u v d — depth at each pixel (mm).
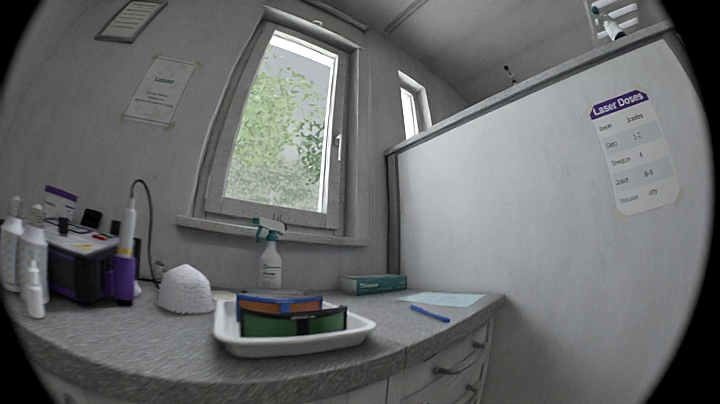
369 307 471
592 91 298
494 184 569
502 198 540
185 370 115
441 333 278
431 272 704
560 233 374
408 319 362
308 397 154
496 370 396
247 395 125
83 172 325
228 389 119
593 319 231
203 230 523
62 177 265
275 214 752
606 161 277
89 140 344
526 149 488
